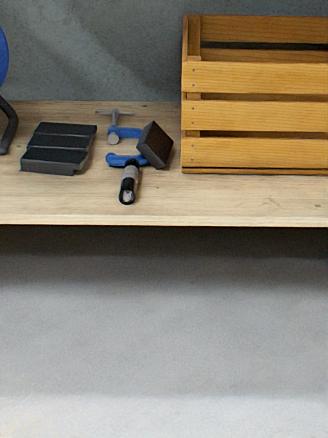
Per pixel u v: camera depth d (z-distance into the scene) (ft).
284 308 6.147
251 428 5.134
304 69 5.992
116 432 5.079
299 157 6.193
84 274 6.443
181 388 5.414
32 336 5.812
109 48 7.407
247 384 5.460
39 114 7.054
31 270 6.470
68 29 7.347
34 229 6.962
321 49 7.458
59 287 6.295
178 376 5.508
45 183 6.072
